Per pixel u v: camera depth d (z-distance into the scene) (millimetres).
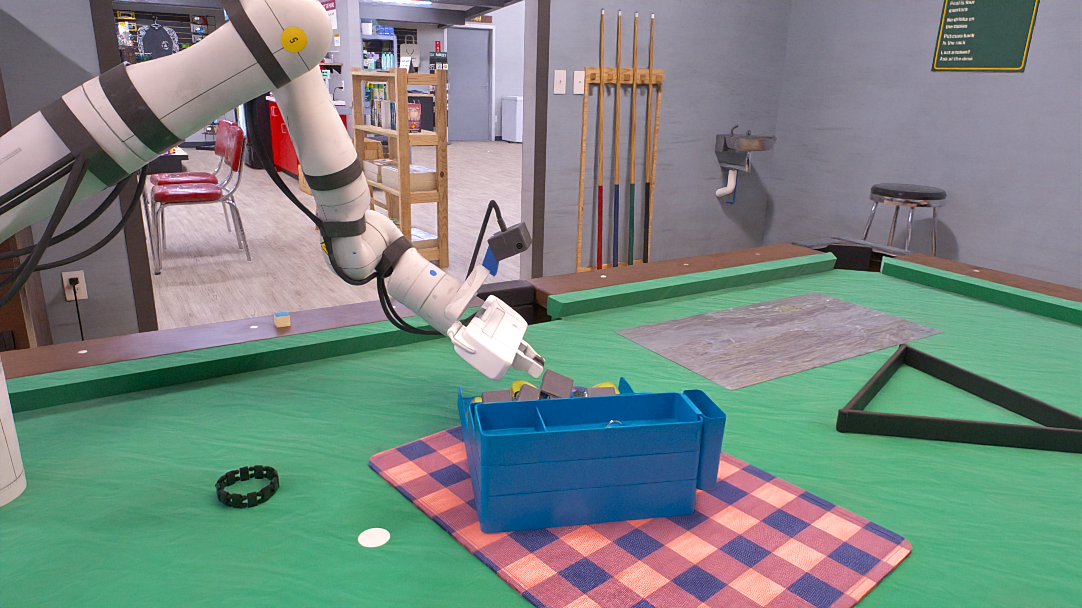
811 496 839
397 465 879
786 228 4614
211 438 939
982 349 1340
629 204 4118
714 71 4187
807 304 1579
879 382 1126
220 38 707
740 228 4657
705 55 4120
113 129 699
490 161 10635
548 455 738
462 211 6695
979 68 3502
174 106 715
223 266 4610
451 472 867
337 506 800
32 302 2290
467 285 938
